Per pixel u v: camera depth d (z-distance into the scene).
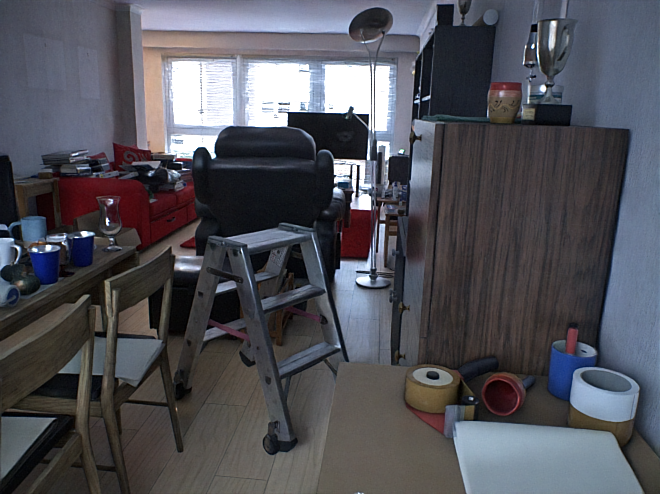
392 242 5.526
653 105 1.030
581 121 1.398
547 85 1.188
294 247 3.974
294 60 8.794
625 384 0.946
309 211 3.776
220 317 3.031
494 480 0.820
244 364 2.800
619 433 0.907
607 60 1.255
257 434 2.202
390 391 1.075
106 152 6.371
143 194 4.688
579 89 1.424
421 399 0.993
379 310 3.620
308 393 2.533
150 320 3.076
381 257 4.943
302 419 2.318
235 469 1.985
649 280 1.012
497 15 2.497
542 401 1.055
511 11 2.255
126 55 6.522
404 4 5.910
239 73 8.916
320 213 3.941
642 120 1.071
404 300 1.890
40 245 1.629
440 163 1.140
